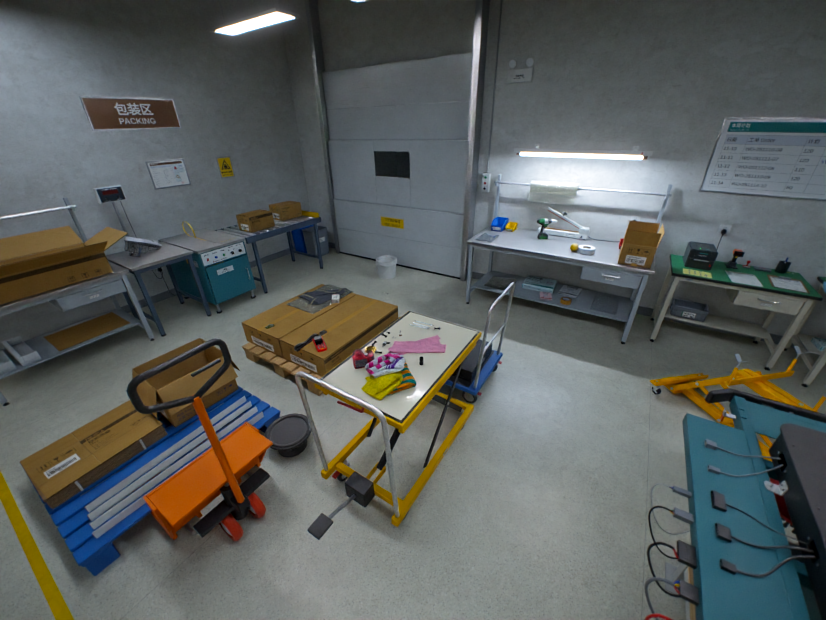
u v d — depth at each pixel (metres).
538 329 3.618
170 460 2.041
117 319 3.572
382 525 1.860
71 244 3.216
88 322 3.524
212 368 2.397
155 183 4.023
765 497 1.115
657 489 2.005
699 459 1.253
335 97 4.761
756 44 2.576
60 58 3.113
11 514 1.919
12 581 1.621
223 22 4.183
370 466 2.190
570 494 1.994
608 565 1.661
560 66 3.313
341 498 2.001
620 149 3.335
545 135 3.637
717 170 3.007
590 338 3.448
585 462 2.182
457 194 4.343
